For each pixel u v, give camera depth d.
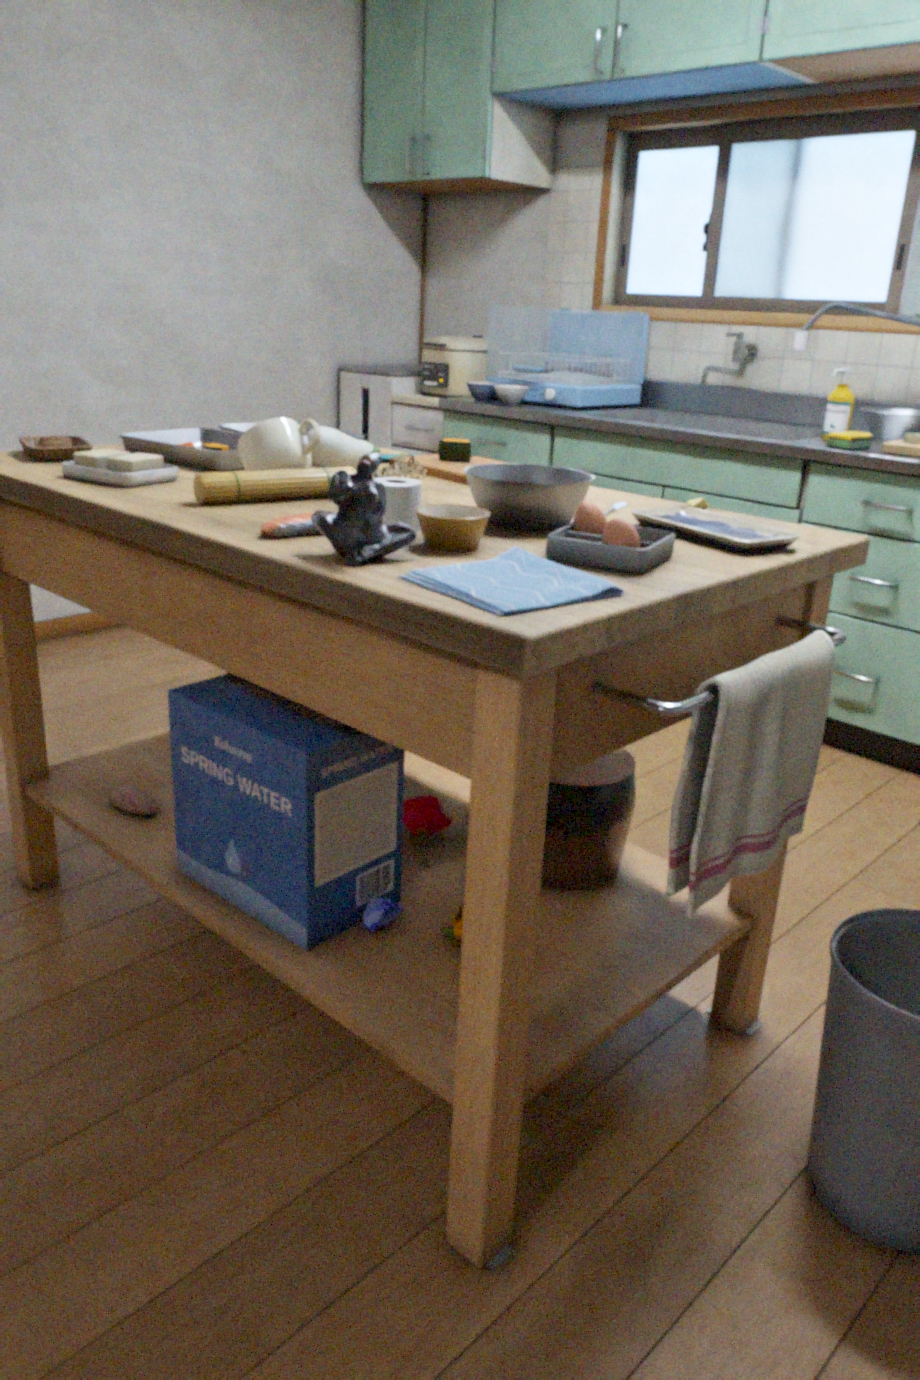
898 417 2.878
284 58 3.632
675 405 3.653
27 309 3.229
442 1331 1.233
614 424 3.183
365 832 1.574
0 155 3.056
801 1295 1.302
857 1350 1.235
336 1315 1.246
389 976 1.498
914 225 3.049
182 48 3.362
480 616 1.035
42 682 3.181
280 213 3.785
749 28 2.857
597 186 3.690
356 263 4.091
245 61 3.530
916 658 2.726
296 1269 1.303
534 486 1.396
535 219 3.910
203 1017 1.747
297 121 3.735
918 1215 1.340
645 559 1.226
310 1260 1.316
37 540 1.742
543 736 1.095
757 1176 1.479
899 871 2.327
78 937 1.945
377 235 4.129
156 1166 1.446
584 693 1.149
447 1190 1.430
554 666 1.023
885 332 3.127
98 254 3.344
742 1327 1.256
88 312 3.370
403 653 1.167
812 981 1.923
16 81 3.034
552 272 3.901
